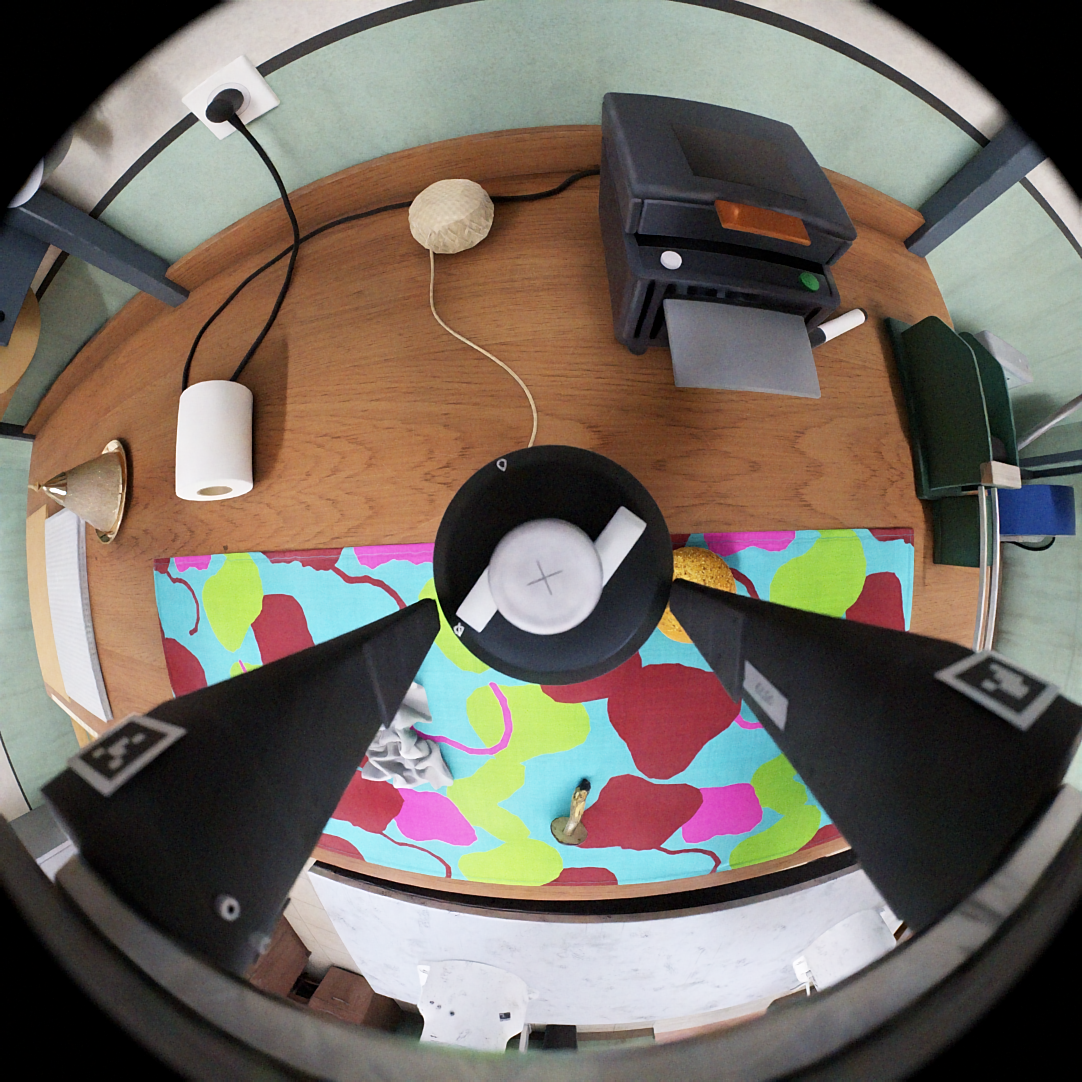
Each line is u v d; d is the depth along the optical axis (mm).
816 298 181
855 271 269
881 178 189
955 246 220
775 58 93
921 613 282
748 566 293
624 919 311
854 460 283
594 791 310
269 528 322
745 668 60
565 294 294
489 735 313
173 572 335
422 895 341
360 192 275
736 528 294
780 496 290
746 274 186
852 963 205
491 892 325
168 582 336
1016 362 281
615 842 311
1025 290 182
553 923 311
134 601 347
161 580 338
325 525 317
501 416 303
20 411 288
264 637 326
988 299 275
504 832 318
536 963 316
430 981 290
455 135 243
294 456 317
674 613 100
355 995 1191
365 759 324
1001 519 646
